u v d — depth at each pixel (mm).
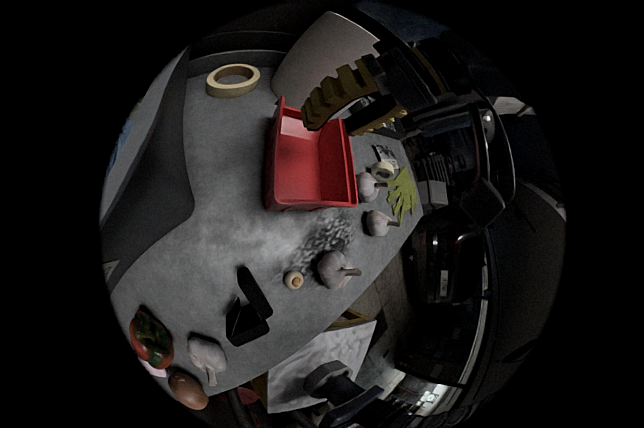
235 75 116
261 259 172
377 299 1782
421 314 3287
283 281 189
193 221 118
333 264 197
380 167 287
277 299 180
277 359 162
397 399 2298
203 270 122
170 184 52
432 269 1608
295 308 196
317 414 397
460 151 4516
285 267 192
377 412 114
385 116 97
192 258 114
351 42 66
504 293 1430
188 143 101
